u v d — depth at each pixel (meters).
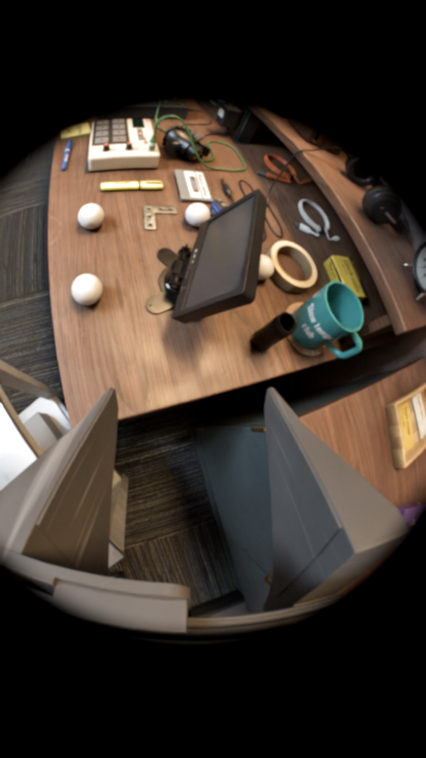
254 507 0.502
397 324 0.301
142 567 0.891
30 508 0.054
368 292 0.493
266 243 0.441
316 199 0.533
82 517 0.074
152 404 0.330
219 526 0.952
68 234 0.354
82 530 0.073
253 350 0.382
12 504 0.054
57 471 0.067
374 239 0.322
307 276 0.435
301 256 0.435
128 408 0.322
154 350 0.346
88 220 0.333
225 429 0.574
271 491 0.101
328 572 0.050
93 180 0.389
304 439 0.079
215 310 0.265
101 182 0.392
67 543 0.062
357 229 0.317
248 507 0.536
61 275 0.337
